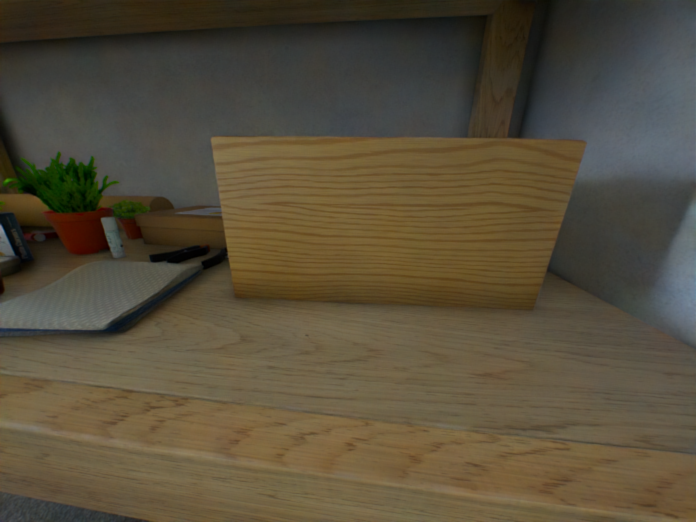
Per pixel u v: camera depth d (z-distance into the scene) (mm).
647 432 159
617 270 379
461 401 180
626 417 169
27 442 160
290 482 140
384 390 189
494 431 160
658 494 126
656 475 135
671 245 311
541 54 581
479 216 273
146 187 832
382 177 265
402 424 163
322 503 144
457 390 190
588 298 344
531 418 168
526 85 621
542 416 169
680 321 298
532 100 608
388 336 254
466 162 255
